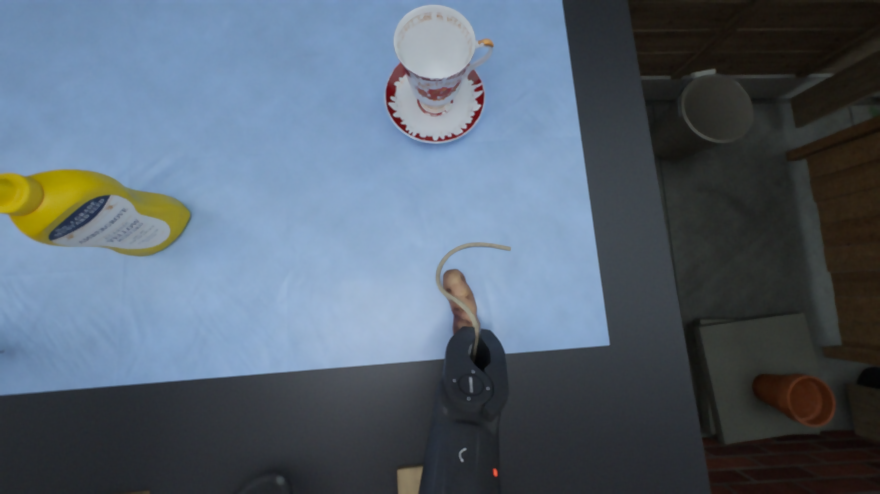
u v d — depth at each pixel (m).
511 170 0.487
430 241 0.468
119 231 0.379
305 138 0.484
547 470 0.431
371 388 0.439
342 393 0.437
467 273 0.463
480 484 0.226
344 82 0.498
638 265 0.473
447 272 0.430
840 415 1.307
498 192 0.481
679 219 1.401
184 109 0.484
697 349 1.286
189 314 0.444
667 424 0.444
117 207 0.359
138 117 0.481
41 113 0.477
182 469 0.418
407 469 0.417
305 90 0.494
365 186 0.476
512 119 0.498
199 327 0.442
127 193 0.365
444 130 0.482
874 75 1.175
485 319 0.455
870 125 1.174
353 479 0.422
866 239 1.217
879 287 1.186
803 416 1.095
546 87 0.507
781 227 1.410
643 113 0.507
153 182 0.468
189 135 0.479
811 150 1.359
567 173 0.489
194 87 0.490
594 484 0.430
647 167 0.495
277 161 0.478
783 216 1.418
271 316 0.447
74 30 0.497
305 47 0.504
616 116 0.505
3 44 0.490
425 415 0.436
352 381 0.439
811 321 1.357
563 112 0.502
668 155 1.386
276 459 0.423
